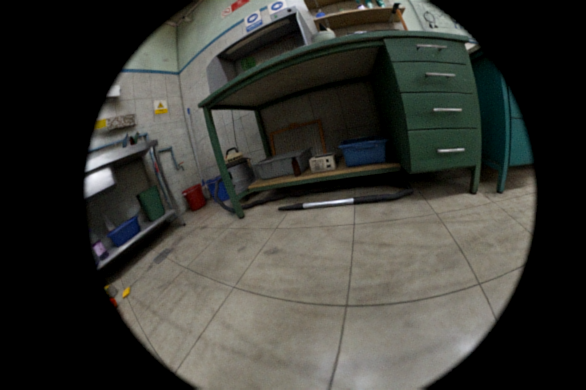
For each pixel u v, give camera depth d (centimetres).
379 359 18.5
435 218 54.6
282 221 88.4
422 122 53.4
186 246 81.4
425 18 53.7
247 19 91.0
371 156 88.6
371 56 61.9
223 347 24.9
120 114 70.9
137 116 92.1
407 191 78.1
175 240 92.7
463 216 47.7
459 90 40.1
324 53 52.3
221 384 14.5
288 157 105.4
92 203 49.8
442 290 27.3
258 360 22.3
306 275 48.8
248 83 66.3
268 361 22.1
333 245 60.2
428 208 62.6
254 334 29.7
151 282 48.4
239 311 37.3
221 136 158.7
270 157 138.3
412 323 23.5
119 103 66.1
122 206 81.9
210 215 127.2
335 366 19.7
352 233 64.0
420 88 47.2
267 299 41.5
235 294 44.2
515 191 40.2
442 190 72.1
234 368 19.4
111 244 63.6
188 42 109.2
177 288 46.3
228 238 82.5
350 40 45.1
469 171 81.4
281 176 115.1
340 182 125.7
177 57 121.0
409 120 55.0
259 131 139.5
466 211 49.3
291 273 50.9
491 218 37.8
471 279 24.6
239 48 80.0
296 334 29.2
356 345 23.4
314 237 68.1
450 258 34.7
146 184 111.8
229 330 30.5
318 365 20.5
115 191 75.0
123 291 36.7
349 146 87.8
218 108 86.7
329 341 26.0
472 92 37.9
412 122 54.9
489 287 19.0
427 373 11.3
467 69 33.7
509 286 14.7
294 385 16.2
